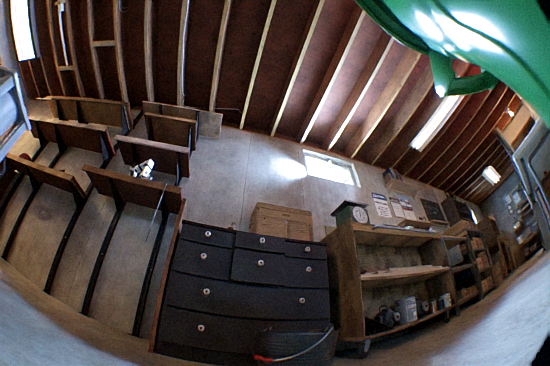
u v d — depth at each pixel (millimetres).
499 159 2091
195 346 745
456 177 2705
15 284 473
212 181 1868
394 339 1016
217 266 1044
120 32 1550
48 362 153
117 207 1384
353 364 637
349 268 1085
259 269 1043
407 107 2006
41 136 1480
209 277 998
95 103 1705
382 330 785
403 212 2226
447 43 151
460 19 85
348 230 1208
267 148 2336
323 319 963
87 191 1425
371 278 974
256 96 2345
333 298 1137
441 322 948
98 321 881
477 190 2907
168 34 1761
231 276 987
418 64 1635
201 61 2026
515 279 611
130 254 1271
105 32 1632
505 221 2208
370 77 1740
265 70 2075
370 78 1746
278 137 2694
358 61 1825
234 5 1529
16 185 1157
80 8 1289
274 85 2210
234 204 1767
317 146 2785
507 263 1575
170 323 789
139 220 1456
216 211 1683
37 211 1158
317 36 1700
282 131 2720
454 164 2535
